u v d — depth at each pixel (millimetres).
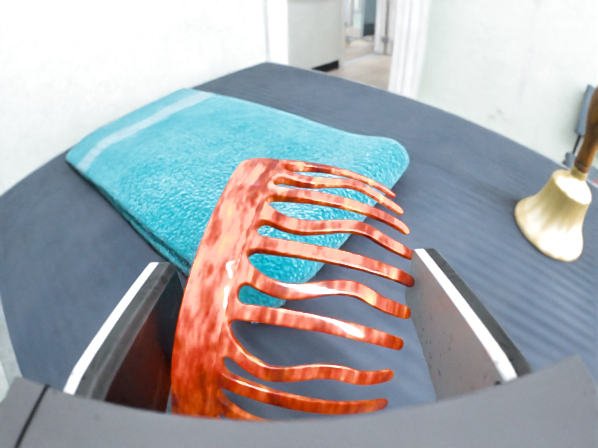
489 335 54
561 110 1125
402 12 1284
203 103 367
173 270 91
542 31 976
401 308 86
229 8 572
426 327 84
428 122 380
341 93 443
